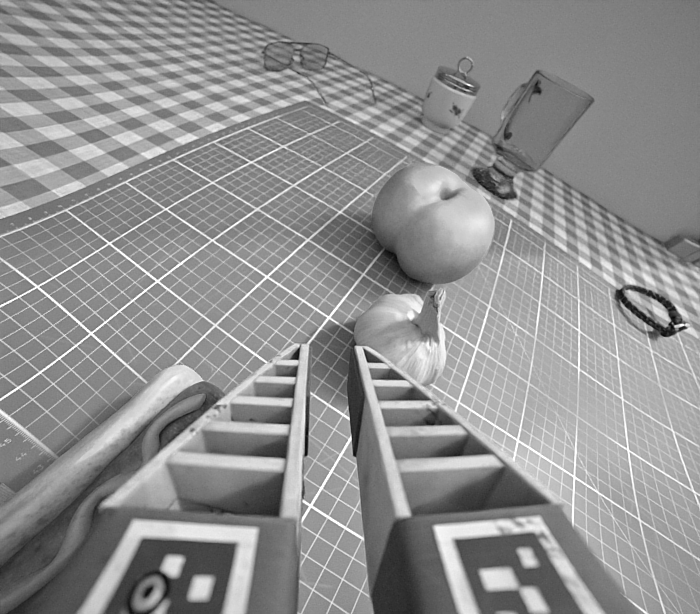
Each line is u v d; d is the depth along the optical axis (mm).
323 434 168
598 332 292
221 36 497
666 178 466
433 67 522
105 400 144
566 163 520
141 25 431
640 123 441
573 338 274
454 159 428
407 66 540
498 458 58
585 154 496
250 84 402
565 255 361
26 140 231
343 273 237
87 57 333
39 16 351
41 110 257
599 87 436
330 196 287
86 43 350
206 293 196
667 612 161
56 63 307
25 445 125
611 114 449
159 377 120
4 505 88
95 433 103
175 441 56
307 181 291
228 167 274
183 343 174
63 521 86
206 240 220
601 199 527
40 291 164
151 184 237
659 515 193
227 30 525
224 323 188
